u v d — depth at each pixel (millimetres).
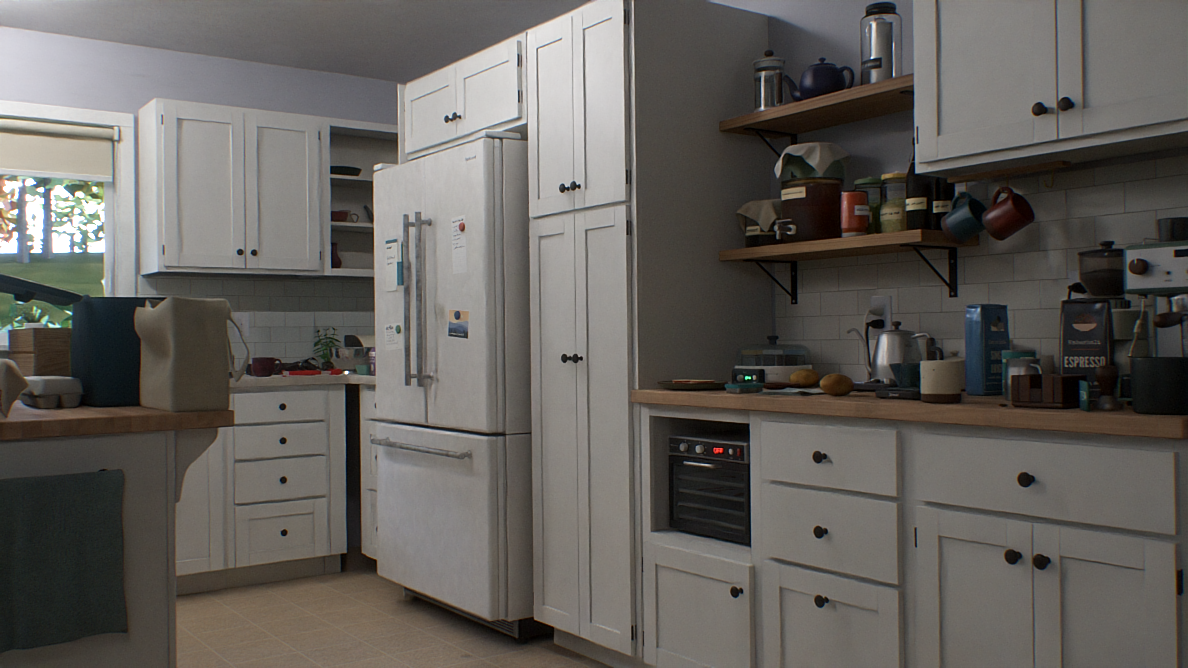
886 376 2945
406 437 4163
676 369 3338
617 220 3294
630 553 3258
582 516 3457
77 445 2293
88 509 2240
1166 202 2524
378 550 4379
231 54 5159
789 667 2721
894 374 2782
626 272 3260
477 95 3999
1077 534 2088
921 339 3086
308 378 4783
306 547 4785
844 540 2562
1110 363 2296
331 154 5515
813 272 3418
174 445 2410
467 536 3778
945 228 2760
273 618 4157
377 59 5283
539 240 3658
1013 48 2494
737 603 2862
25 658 2231
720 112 3456
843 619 2577
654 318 3289
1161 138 2381
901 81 2840
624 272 3267
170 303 2412
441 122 4230
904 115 3141
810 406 2619
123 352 2645
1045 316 2774
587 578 3437
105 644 2321
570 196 3498
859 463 2523
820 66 3170
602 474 3380
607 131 3345
